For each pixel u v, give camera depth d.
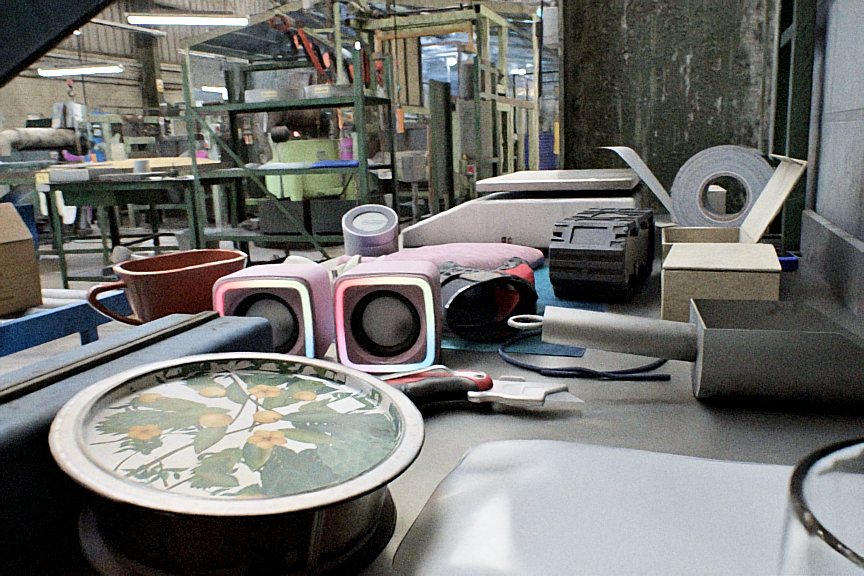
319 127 8.728
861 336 0.591
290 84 8.673
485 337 0.612
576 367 0.519
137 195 4.838
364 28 9.225
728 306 0.502
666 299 0.604
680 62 1.657
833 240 0.764
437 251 0.924
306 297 0.533
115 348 0.400
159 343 0.422
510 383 0.473
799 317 0.491
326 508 0.259
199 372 0.372
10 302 1.787
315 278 0.551
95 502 0.286
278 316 0.547
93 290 0.585
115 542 0.279
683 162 1.698
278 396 0.356
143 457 0.288
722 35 1.618
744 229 0.814
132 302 0.610
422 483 0.368
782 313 0.494
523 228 1.045
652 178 1.137
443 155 5.228
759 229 0.735
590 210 0.864
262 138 6.102
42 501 0.308
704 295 0.592
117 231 5.257
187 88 4.193
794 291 0.763
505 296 0.728
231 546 0.264
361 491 0.269
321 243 7.340
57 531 0.336
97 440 0.297
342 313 0.533
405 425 0.325
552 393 0.459
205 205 10.244
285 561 0.274
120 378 0.342
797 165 0.723
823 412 0.437
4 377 0.369
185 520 0.259
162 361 0.367
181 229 9.705
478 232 1.069
